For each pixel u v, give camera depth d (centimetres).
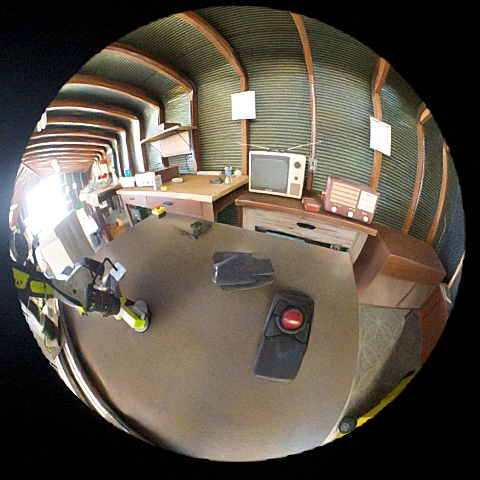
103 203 396.0
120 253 54.9
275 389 16.5
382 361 32.8
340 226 68.8
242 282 41.6
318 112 76.0
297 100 77.3
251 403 13.9
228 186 92.0
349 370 14.8
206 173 136.1
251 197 89.8
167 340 26.6
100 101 61.2
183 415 9.4
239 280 41.4
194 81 87.5
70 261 83.1
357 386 27.6
